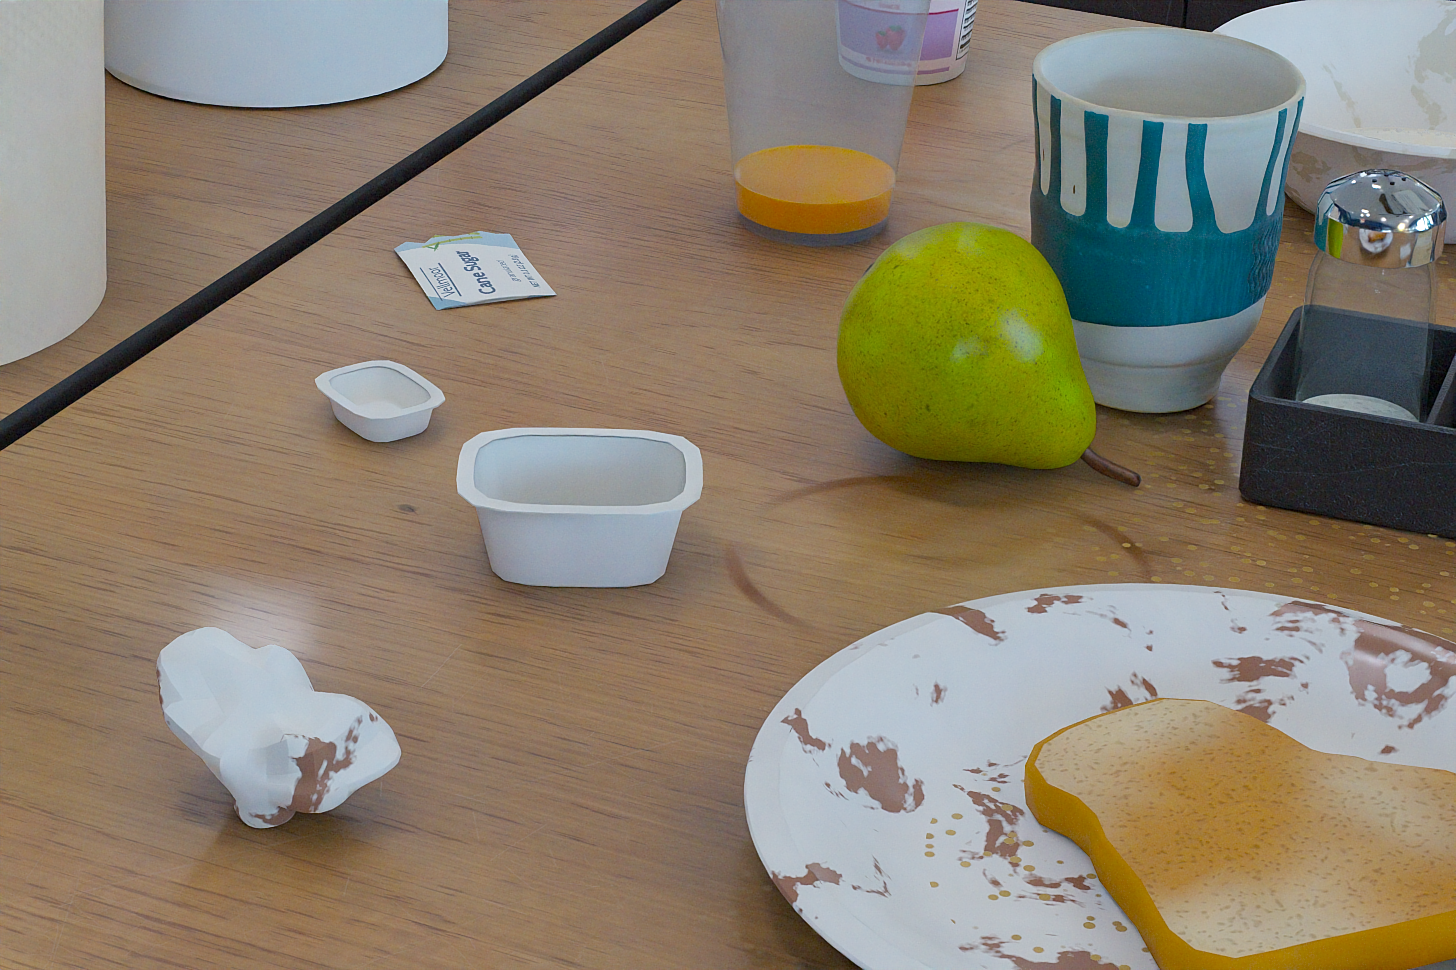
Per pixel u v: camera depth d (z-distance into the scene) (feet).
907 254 3.130
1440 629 2.961
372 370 3.305
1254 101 3.340
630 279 3.607
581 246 3.685
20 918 2.494
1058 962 2.477
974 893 2.556
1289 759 2.629
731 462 3.216
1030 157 3.972
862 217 3.704
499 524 2.947
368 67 4.055
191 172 3.846
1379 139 3.622
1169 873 2.504
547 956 2.471
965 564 3.044
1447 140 4.006
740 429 3.282
